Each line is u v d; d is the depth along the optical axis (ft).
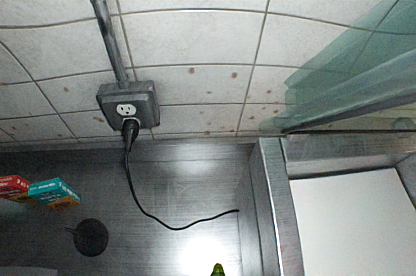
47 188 1.330
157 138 1.728
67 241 1.503
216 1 0.821
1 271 1.347
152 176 1.849
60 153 1.683
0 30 0.794
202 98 1.369
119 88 1.152
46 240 1.484
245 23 0.925
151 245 1.559
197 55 1.080
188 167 1.908
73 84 1.142
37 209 1.608
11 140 1.553
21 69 0.975
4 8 0.726
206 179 1.859
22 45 0.860
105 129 1.565
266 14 0.880
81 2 0.741
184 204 1.741
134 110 1.222
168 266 1.485
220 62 1.129
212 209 1.730
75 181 1.777
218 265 1.418
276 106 1.478
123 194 1.753
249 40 1.012
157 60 1.084
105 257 1.476
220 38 0.996
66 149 1.648
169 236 1.604
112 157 1.805
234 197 1.788
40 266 1.378
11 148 1.616
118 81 1.109
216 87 1.293
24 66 0.962
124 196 1.744
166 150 1.763
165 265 1.488
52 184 1.349
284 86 1.308
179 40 0.991
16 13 0.742
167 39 0.979
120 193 1.755
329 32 0.946
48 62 0.971
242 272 1.482
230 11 0.868
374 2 0.793
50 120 1.394
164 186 1.810
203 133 1.713
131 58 1.052
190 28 0.937
